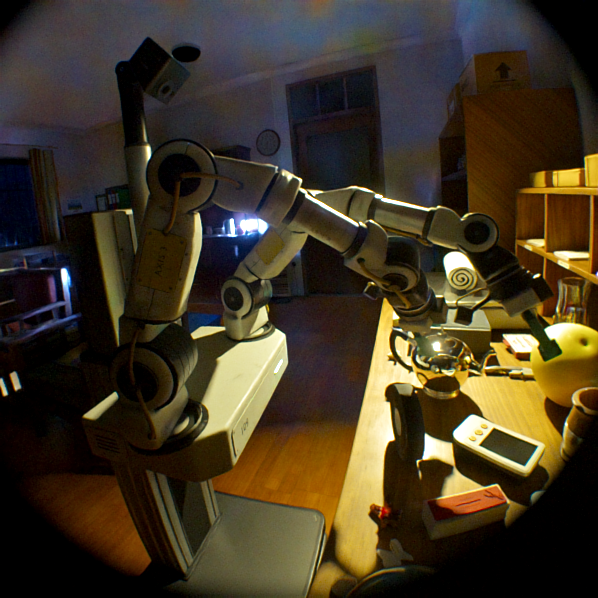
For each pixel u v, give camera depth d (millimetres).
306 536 780
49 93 3208
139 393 389
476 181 1161
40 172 4092
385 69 3105
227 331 760
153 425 384
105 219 566
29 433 1607
